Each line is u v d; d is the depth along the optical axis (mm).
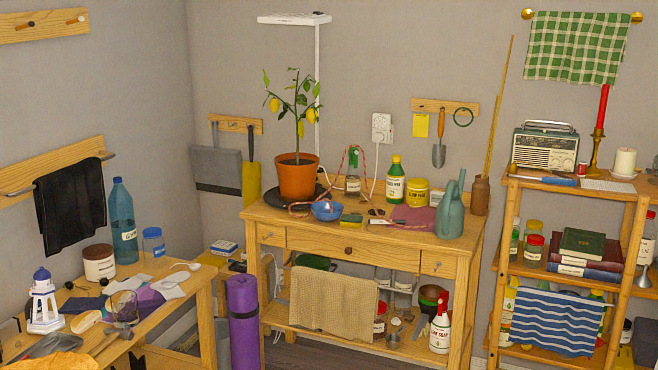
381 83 2362
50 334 1815
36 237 1991
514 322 2018
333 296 2202
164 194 2616
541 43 2037
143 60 2368
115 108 2258
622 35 1935
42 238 2015
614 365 1956
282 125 2587
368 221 2182
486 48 2173
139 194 2458
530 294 1962
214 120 2689
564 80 2053
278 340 2876
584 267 1946
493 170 2308
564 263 1964
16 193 1776
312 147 2568
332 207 2218
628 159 1912
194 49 2628
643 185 1880
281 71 2506
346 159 2526
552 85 2130
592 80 2017
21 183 1881
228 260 2716
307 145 2574
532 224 2096
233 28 2524
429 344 2280
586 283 1926
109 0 2152
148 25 2366
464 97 2259
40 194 1851
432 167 2396
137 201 2452
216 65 2613
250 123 2625
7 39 1764
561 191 1862
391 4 2248
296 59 2464
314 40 2408
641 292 1871
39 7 1876
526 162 1951
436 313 2417
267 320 2459
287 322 2447
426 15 2214
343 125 2481
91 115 2148
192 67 2661
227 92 2636
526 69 2072
